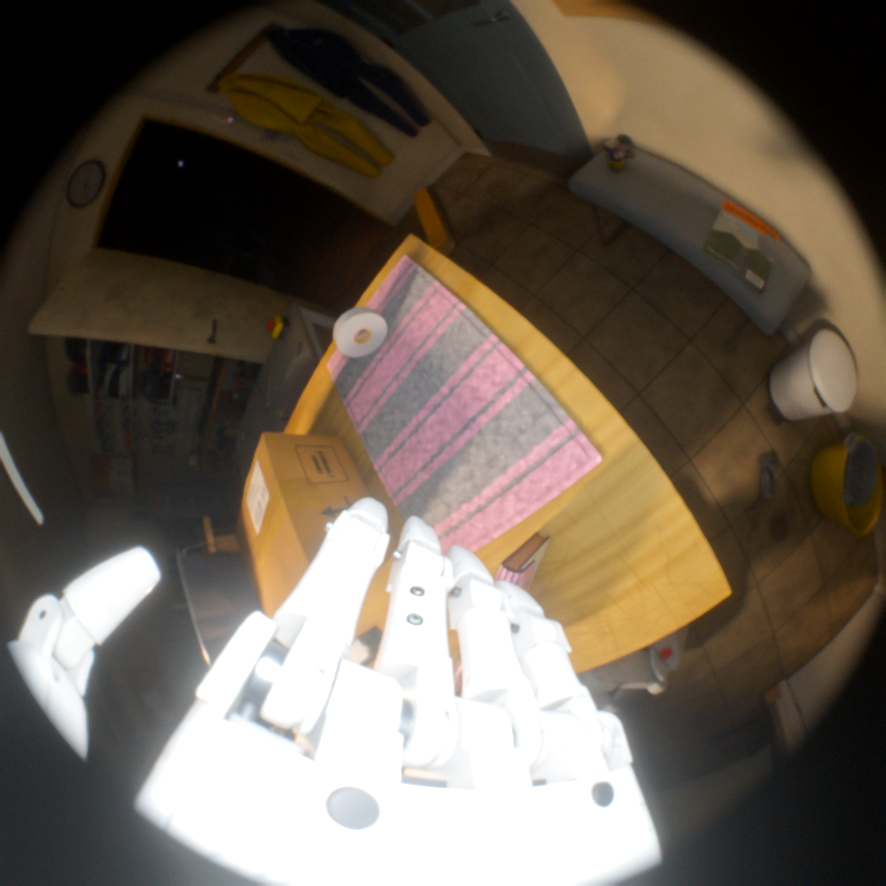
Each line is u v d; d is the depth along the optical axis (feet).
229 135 2.068
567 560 0.806
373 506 0.294
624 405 3.129
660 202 1.564
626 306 3.050
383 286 1.358
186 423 6.682
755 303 1.177
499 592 0.245
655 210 1.617
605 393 3.281
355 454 1.439
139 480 6.598
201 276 3.890
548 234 3.663
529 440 0.895
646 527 0.667
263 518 1.146
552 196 3.546
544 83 1.363
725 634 1.861
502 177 4.105
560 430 0.834
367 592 1.375
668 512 0.630
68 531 3.103
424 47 1.279
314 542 0.957
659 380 2.839
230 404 6.407
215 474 7.694
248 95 1.446
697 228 1.397
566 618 0.782
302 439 1.310
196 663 5.371
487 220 4.337
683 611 0.550
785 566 1.464
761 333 1.840
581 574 0.773
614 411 0.745
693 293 2.431
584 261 3.357
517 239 3.996
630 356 3.064
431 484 1.124
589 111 1.463
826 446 1.121
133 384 4.021
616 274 3.089
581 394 0.807
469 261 4.569
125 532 6.127
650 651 1.703
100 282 1.812
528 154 3.364
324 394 1.651
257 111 1.864
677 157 1.207
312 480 1.171
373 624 1.351
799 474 1.502
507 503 0.931
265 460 1.122
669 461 2.753
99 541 4.921
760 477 1.927
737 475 2.155
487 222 4.338
